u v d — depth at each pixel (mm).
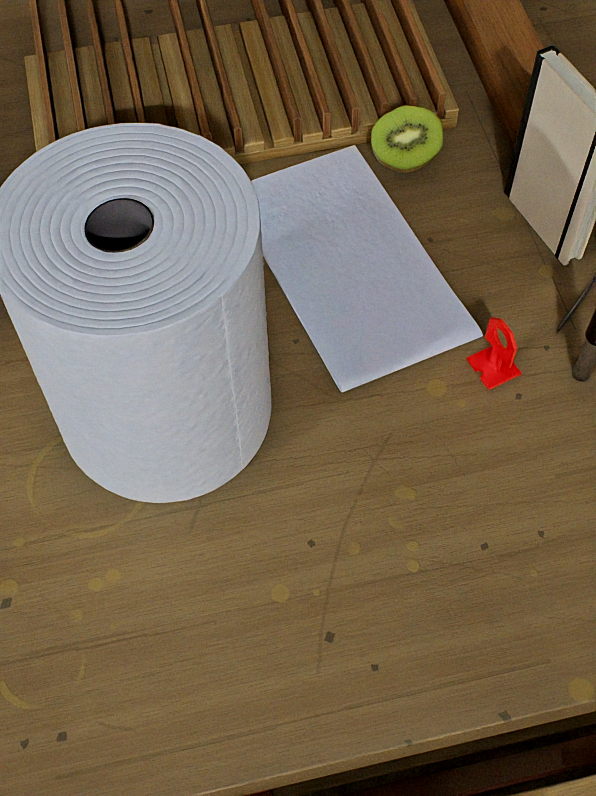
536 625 645
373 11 896
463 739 632
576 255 788
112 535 679
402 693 624
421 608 651
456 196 829
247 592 658
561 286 782
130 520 684
